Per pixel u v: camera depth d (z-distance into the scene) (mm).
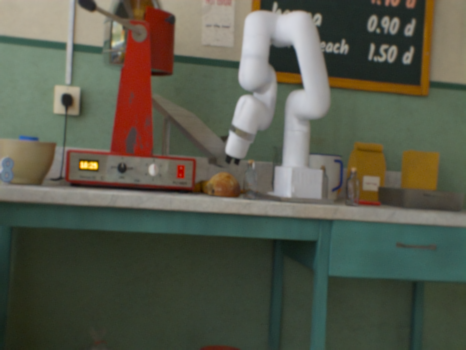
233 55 2490
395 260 2043
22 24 2337
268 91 2017
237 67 2493
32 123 2349
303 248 2231
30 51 2343
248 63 1965
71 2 2356
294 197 1993
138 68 1986
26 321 2360
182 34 2449
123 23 1937
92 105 2389
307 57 1934
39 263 2364
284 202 1972
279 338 2491
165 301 2457
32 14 2343
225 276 2501
